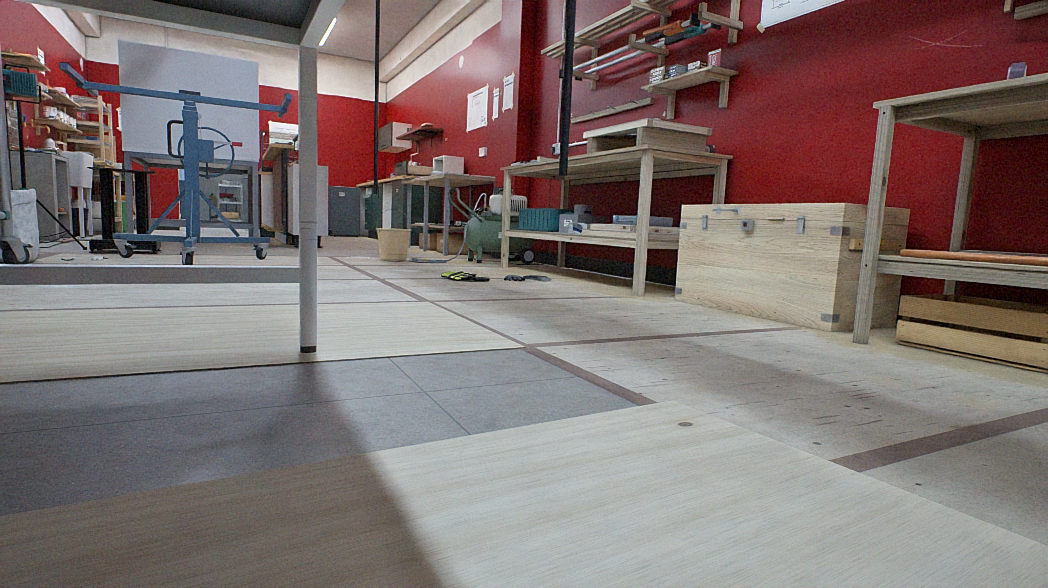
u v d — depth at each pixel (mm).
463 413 1043
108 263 3410
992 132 2052
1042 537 691
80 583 522
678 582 564
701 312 2492
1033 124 1947
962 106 1669
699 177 3409
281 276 1374
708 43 3328
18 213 3137
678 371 1425
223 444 856
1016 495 804
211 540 599
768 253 2382
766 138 2979
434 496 717
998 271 1597
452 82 7151
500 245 4891
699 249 2734
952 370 1579
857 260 2161
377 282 3067
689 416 1073
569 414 1065
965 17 2166
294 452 839
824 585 570
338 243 7160
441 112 7541
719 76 3155
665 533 654
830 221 2134
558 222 4090
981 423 1120
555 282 3510
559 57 4829
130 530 611
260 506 673
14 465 757
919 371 1548
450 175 5513
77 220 5866
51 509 645
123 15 1174
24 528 605
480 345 1606
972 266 1653
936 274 1738
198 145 3681
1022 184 2019
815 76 2724
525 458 846
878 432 1041
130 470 758
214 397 1068
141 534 604
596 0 4331
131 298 2160
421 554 591
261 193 7809
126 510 650
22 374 1142
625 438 945
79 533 601
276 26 1301
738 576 579
